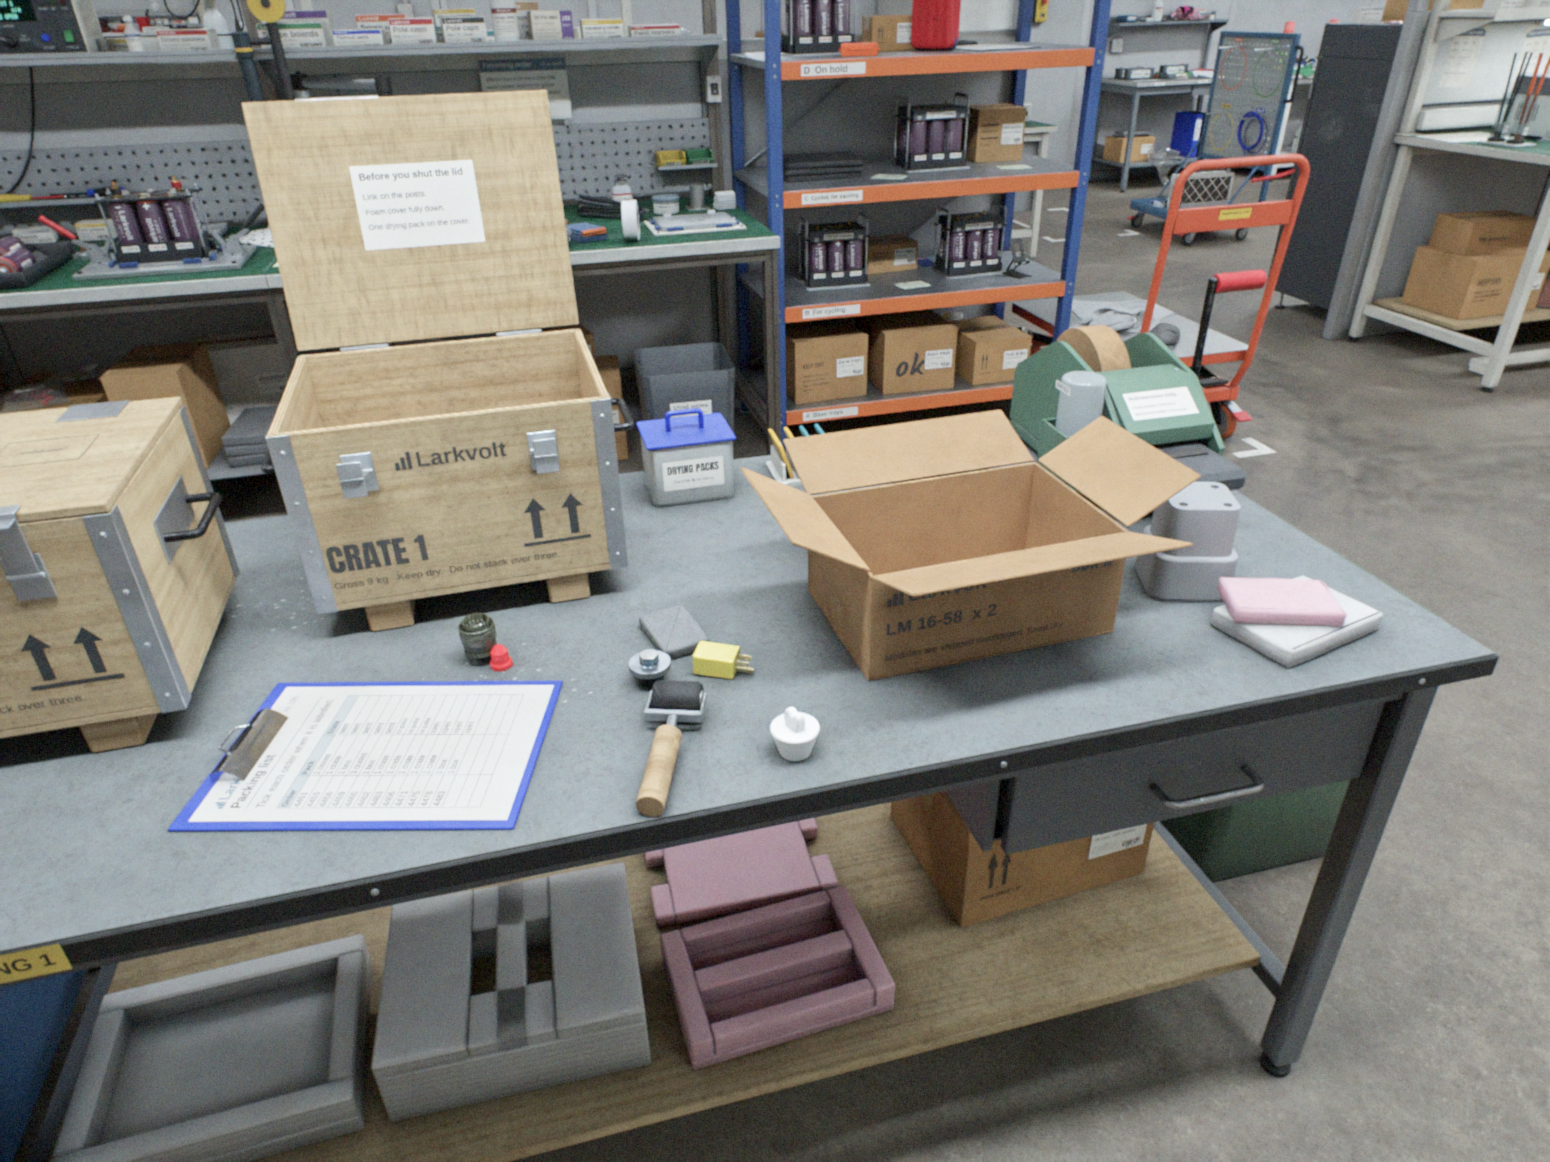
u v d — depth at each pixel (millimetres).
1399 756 1227
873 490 1240
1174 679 1106
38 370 3368
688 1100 1335
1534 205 4586
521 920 1455
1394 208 4330
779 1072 1367
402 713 1078
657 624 1198
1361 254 4476
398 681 1136
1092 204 7646
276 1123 1260
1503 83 4221
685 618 1208
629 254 2889
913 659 1119
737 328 3907
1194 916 1580
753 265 3806
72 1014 1685
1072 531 1231
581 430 1168
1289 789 1233
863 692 1098
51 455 1018
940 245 3672
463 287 1354
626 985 1356
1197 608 1231
